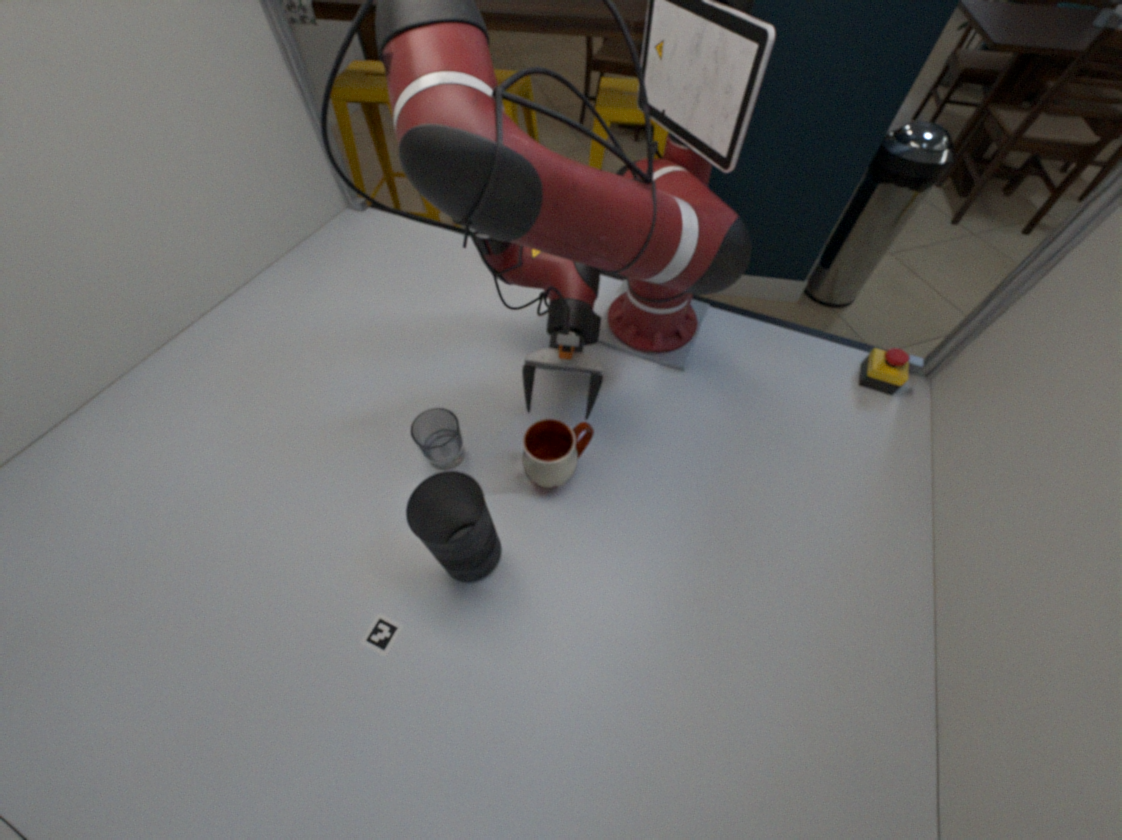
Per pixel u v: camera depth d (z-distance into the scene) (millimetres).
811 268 2048
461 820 547
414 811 551
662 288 876
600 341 997
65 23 708
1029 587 547
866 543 748
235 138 984
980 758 527
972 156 2792
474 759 581
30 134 715
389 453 841
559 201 417
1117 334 558
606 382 942
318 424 877
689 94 641
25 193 732
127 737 592
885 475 821
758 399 919
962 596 645
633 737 595
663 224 500
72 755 580
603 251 485
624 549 739
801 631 670
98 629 666
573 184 416
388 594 697
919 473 824
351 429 871
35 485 799
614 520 768
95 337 881
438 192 386
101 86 769
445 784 566
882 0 1305
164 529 754
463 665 642
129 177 844
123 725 599
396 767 576
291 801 556
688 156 692
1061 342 641
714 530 759
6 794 558
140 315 937
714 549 740
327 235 1235
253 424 876
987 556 628
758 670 641
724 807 555
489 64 401
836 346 1006
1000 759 503
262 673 635
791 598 697
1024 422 653
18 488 795
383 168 2348
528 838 538
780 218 1881
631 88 1790
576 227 445
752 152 1691
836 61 1434
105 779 567
